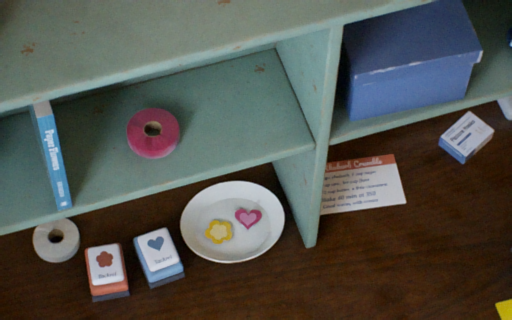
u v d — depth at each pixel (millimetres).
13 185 1536
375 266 1796
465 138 1887
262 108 1603
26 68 1302
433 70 1534
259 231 1816
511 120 1933
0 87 1289
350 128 1589
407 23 1542
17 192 1530
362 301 1766
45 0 1350
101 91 1611
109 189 1535
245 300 1764
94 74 1300
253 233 1815
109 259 1736
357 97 1549
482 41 1666
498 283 1785
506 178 1878
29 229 1816
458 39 1531
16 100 1283
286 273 1787
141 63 1308
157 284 1766
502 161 1893
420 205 1850
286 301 1764
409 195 1859
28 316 1744
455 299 1770
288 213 1839
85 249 1801
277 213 1820
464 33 1536
